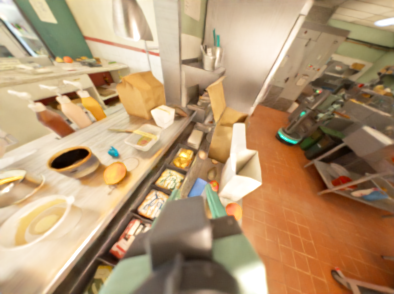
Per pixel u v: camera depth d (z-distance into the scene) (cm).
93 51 198.7
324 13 253.4
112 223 43.5
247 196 151.6
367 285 84.2
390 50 369.4
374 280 109.8
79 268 34.5
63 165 38.2
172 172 60.5
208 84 112.3
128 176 43.2
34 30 138.5
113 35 169.6
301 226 135.4
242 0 68.5
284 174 191.6
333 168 185.2
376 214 165.4
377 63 399.0
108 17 154.4
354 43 392.2
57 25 153.9
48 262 25.7
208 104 103.1
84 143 50.8
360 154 122.4
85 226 31.1
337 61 430.6
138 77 61.4
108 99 234.1
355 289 89.3
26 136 117.1
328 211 155.7
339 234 136.0
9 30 149.3
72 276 33.3
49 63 136.2
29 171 35.2
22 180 32.0
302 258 113.4
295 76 334.2
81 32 180.5
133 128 63.5
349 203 171.3
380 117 172.4
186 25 64.2
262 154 220.1
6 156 55.1
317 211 152.9
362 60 413.9
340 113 214.7
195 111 90.8
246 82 100.6
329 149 200.2
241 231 6.8
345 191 157.5
